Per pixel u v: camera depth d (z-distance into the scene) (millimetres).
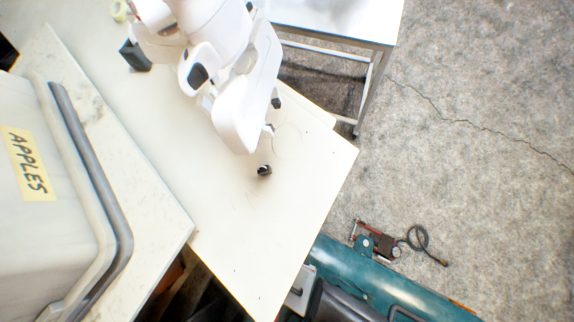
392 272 821
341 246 865
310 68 1672
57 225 399
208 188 545
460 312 758
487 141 1368
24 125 465
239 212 520
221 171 545
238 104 293
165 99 612
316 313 510
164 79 623
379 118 1515
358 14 742
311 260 849
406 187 1414
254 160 533
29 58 666
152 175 518
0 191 360
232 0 258
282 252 487
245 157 539
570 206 1238
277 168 519
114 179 537
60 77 627
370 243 1199
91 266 433
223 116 297
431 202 1373
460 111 1424
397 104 1507
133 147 541
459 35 1501
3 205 352
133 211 513
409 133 1462
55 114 525
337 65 1634
